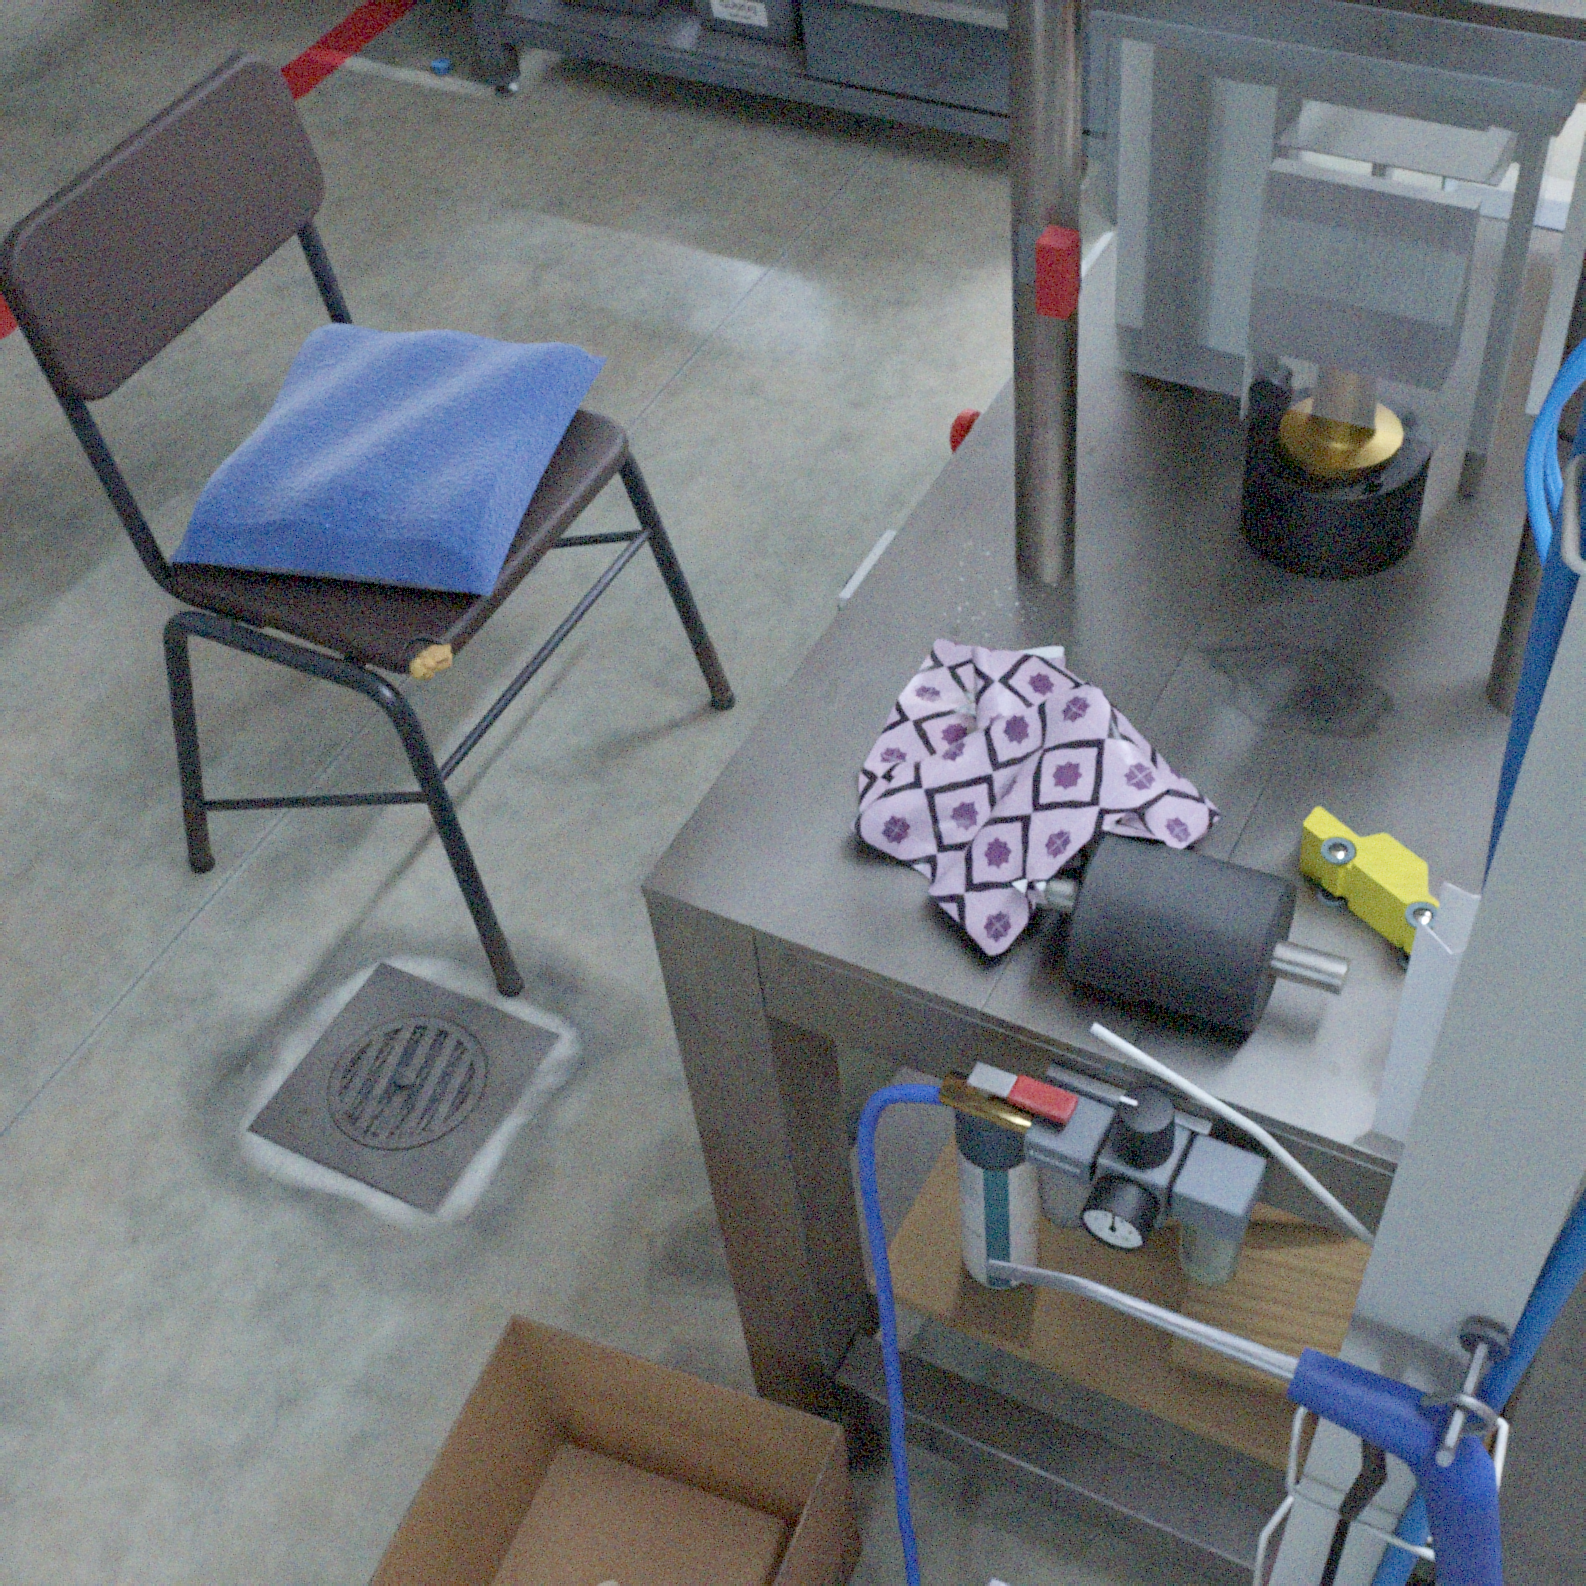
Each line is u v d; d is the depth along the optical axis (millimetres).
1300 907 1245
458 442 2053
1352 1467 768
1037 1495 1693
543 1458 1873
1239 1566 1603
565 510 2106
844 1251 1652
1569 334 1137
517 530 2083
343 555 2008
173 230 1986
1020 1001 1216
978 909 1232
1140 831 1206
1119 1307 697
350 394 2113
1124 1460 1660
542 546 2083
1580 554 469
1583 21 992
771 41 3307
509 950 2232
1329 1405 663
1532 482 1113
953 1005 1224
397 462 2030
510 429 2078
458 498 1995
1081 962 1173
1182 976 1146
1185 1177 1157
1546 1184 593
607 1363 1731
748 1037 1370
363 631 2001
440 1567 1709
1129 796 1202
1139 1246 1166
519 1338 1756
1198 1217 1161
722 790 1347
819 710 1388
